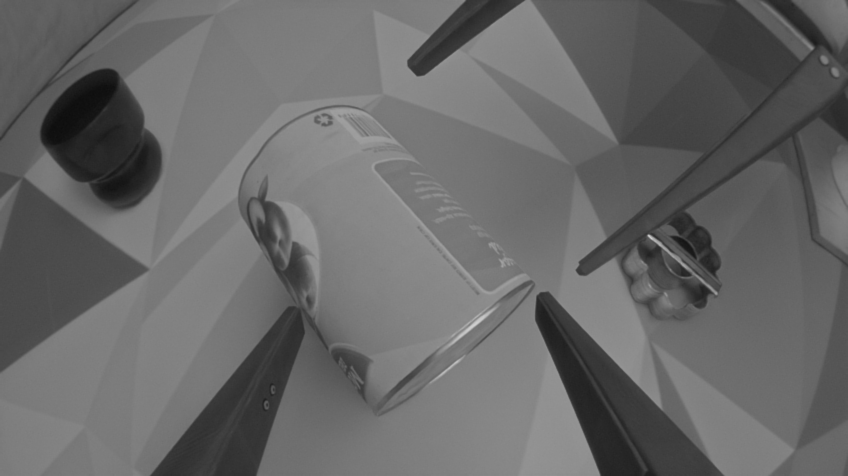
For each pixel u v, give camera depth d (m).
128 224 0.280
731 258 0.304
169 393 0.226
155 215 0.286
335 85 0.359
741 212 0.329
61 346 0.227
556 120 0.356
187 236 0.280
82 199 0.288
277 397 0.103
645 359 0.260
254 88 0.354
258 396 0.091
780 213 0.336
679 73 0.422
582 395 0.092
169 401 0.224
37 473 0.175
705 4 0.554
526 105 0.362
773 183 0.355
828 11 0.083
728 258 0.304
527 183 0.321
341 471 0.218
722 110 0.400
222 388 0.088
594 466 0.225
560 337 0.110
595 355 0.096
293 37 0.393
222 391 0.087
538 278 0.284
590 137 0.351
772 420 0.236
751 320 0.277
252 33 0.397
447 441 0.231
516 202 0.312
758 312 0.281
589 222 0.309
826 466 0.211
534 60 0.396
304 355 0.249
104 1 0.397
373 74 0.368
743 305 0.283
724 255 0.305
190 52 0.382
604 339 0.266
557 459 0.228
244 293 0.264
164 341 0.242
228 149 0.319
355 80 0.363
